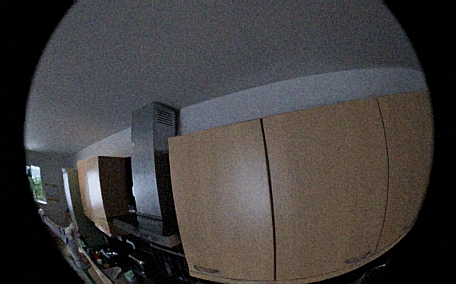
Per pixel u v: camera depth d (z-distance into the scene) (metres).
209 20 0.440
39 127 0.673
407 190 0.299
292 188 0.537
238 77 0.848
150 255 1.149
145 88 0.802
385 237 0.304
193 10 0.384
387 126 0.406
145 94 0.867
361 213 0.410
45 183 1.649
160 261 1.040
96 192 1.083
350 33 0.445
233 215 0.603
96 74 0.541
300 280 0.437
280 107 0.912
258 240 0.550
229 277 0.560
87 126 1.131
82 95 0.649
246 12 0.417
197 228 0.654
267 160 0.605
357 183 0.442
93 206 1.123
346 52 0.592
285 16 0.428
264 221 0.555
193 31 0.481
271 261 0.512
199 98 1.052
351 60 0.654
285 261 0.491
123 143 1.432
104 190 1.078
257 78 0.876
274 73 0.831
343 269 0.366
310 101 0.849
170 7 0.350
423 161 0.246
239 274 0.547
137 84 0.742
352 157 0.465
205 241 0.631
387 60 0.536
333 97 0.796
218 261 0.594
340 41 0.519
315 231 0.475
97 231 1.407
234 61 0.699
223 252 0.593
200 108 1.114
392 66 0.574
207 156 0.678
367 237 0.364
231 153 0.641
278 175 0.563
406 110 0.349
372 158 0.427
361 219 0.403
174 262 1.039
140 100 0.927
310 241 0.473
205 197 0.658
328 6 0.335
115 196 1.174
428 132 0.225
